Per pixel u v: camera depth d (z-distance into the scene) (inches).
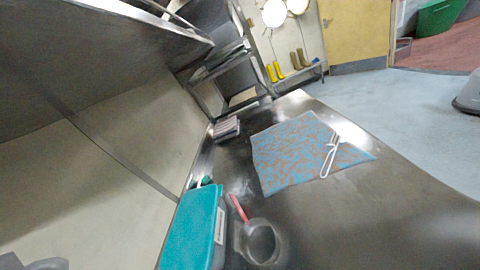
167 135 19.20
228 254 10.42
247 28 23.91
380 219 7.40
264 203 12.73
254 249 9.82
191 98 31.36
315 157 13.87
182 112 25.41
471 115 31.14
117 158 11.57
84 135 9.78
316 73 94.58
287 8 77.60
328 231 8.50
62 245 6.25
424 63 54.81
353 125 14.41
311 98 23.42
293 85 97.89
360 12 60.12
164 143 18.03
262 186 14.33
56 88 4.99
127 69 9.00
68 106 7.50
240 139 24.45
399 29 77.85
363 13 59.53
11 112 4.26
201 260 8.05
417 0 68.49
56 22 2.68
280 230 10.14
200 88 39.50
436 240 5.61
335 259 7.11
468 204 5.95
